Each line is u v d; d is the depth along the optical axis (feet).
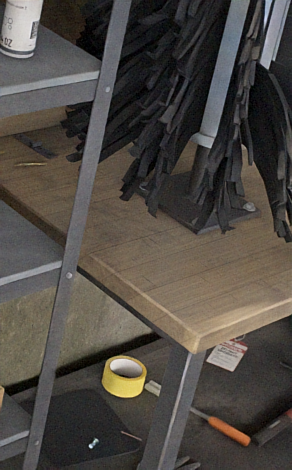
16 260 6.630
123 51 6.805
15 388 9.672
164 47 6.580
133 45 6.818
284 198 6.827
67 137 8.220
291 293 7.051
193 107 7.047
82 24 8.029
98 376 9.809
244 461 9.245
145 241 7.227
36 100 5.977
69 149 8.070
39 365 9.746
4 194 7.441
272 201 6.972
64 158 7.943
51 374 7.150
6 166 7.686
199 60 6.838
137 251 7.108
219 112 7.210
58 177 7.699
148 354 10.215
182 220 7.473
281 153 6.818
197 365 6.803
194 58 6.688
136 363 9.795
